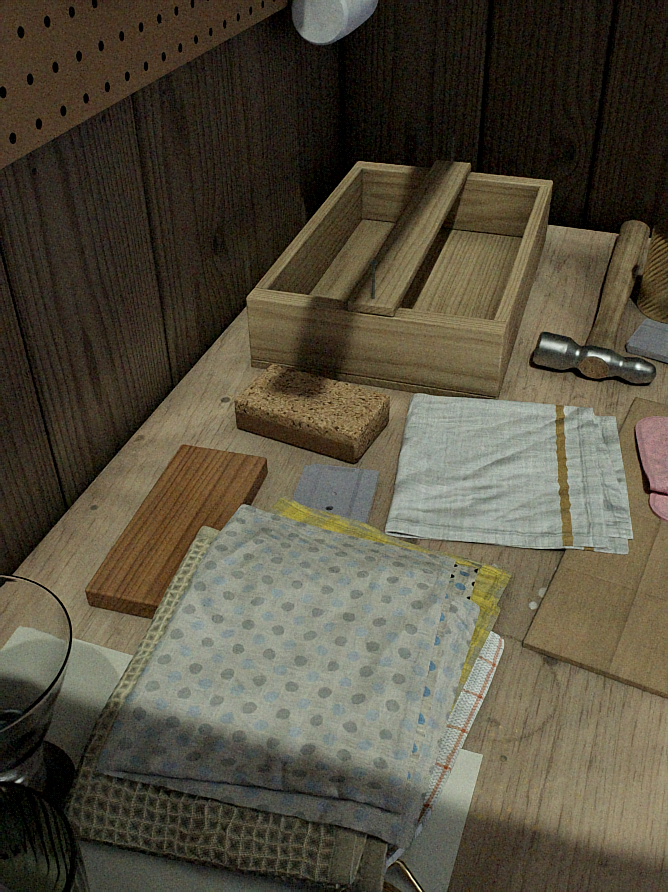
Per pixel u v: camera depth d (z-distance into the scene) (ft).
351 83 3.480
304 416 2.321
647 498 2.171
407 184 3.321
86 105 1.849
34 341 1.975
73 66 1.783
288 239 3.294
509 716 1.705
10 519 2.009
